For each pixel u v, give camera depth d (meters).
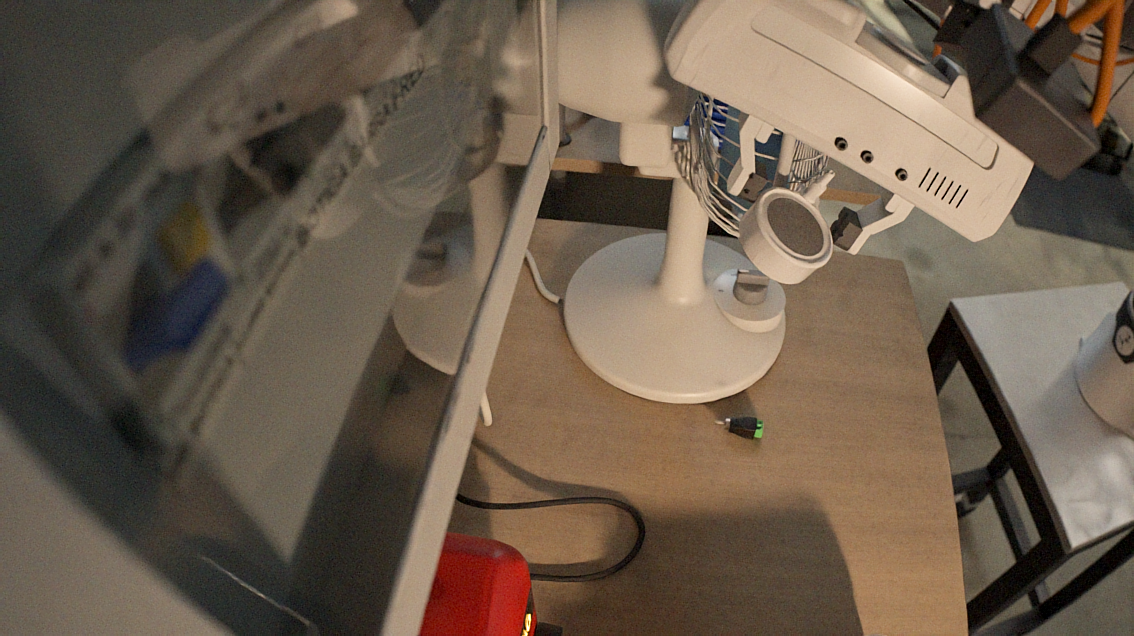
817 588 0.459
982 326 0.804
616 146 0.813
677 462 0.540
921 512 0.494
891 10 3.676
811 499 0.511
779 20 0.273
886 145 0.295
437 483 0.200
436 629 0.300
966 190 0.298
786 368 0.603
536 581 0.473
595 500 0.514
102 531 0.061
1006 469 1.227
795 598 0.455
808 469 0.530
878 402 0.573
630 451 0.549
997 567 1.307
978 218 0.306
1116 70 0.511
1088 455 0.652
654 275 0.630
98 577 0.059
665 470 0.536
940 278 1.979
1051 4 0.492
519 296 0.670
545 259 0.705
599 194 0.923
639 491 0.523
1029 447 0.671
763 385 0.591
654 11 0.409
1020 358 0.764
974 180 0.294
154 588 0.070
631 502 0.517
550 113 0.327
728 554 0.483
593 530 0.501
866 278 0.683
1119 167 2.461
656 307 0.607
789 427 0.560
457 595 0.313
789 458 0.539
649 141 0.492
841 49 0.274
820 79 0.283
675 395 0.570
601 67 0.422
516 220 0.278
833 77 0.281
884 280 0.681
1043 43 0.148
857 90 0.282
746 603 0.455
